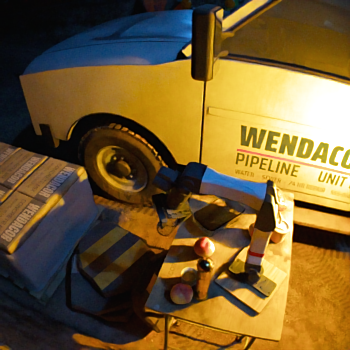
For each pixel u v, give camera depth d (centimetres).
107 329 160.6
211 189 77.6
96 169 227.3
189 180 76.9
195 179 76.6
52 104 196.3
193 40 104.9
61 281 185.0
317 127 140.8
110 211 239.1
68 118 199.9
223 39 133.7
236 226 125.5
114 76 164.5
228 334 157.8
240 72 137.6
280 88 135.3
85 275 163.8
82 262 166.0
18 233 145.6
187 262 111.6
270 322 90.1
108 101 178.2
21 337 113.2
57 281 184.1
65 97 187.8
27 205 162.7
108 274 160.2
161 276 106.8
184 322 154.2
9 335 107.7
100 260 167.7
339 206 168.4
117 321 161.8
